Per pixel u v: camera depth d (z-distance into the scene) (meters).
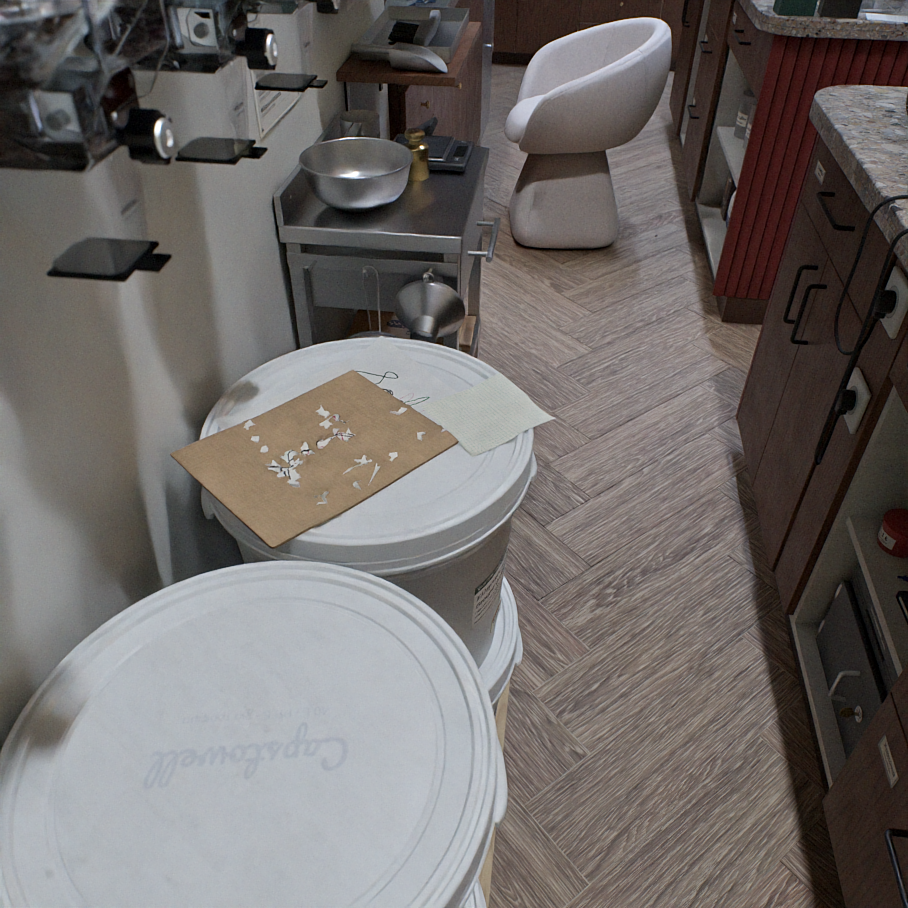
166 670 0.744
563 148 2.861
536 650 1.725
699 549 1.956
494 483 0.936
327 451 0.982
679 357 2.609
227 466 0.952
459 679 0.734
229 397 1.071
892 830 1.059
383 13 1.814
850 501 1.419
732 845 1.411
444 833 0.631
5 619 0.704
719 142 3.105
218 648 0.763
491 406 1.058
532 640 1.745
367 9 1.746
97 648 0.755
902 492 1.391
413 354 1.157
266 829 0.632
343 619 0.791
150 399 0.931
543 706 1.620
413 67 1.533
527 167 3.137
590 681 1.666
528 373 2.533
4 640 0.705
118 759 0.676
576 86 2.684
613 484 2.135
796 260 1.783
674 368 2.560
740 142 2.931
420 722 0.705
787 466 1.714
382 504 0.917
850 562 1.512
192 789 0.657
